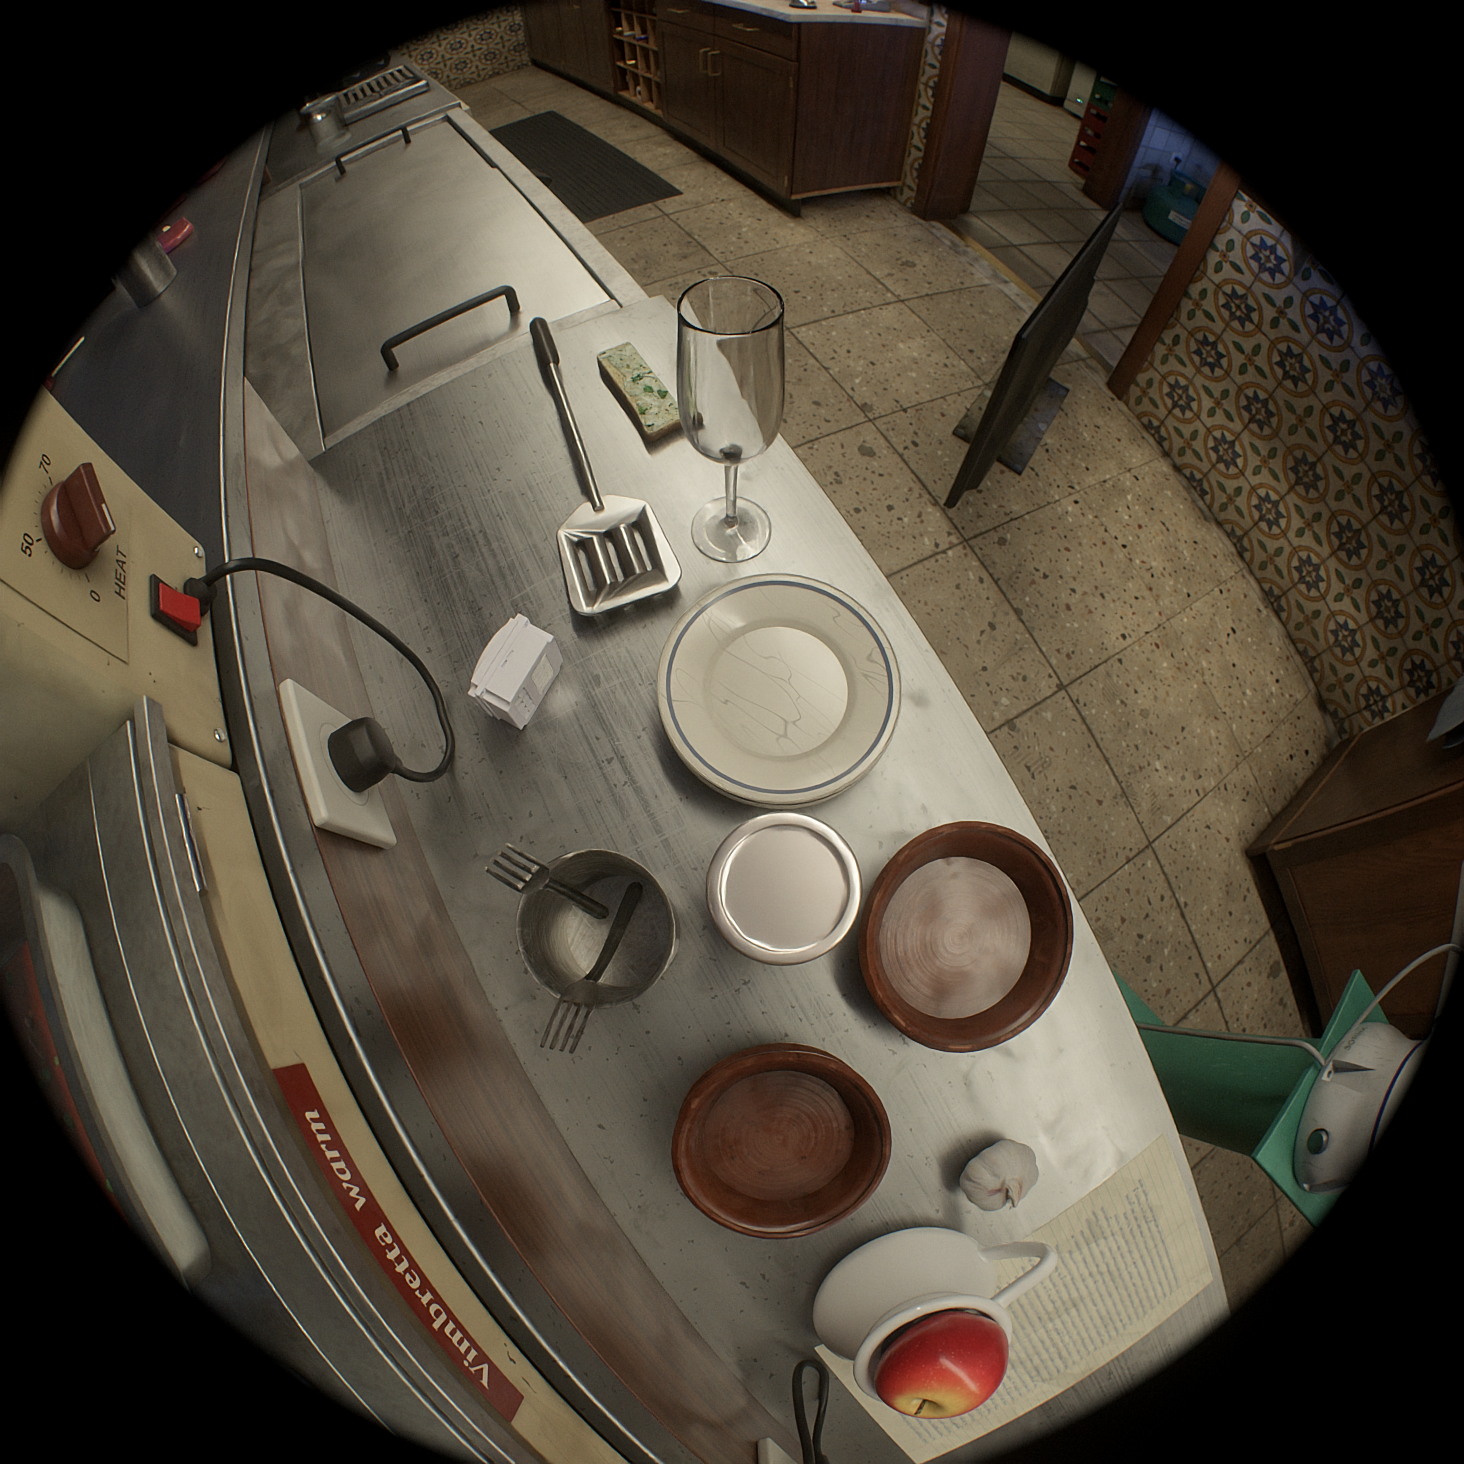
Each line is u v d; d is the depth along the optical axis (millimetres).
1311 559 1261
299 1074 192
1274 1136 413
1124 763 1369
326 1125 189
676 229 1873
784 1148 358
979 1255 331
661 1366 263
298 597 397
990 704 1408
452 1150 257
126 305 422
